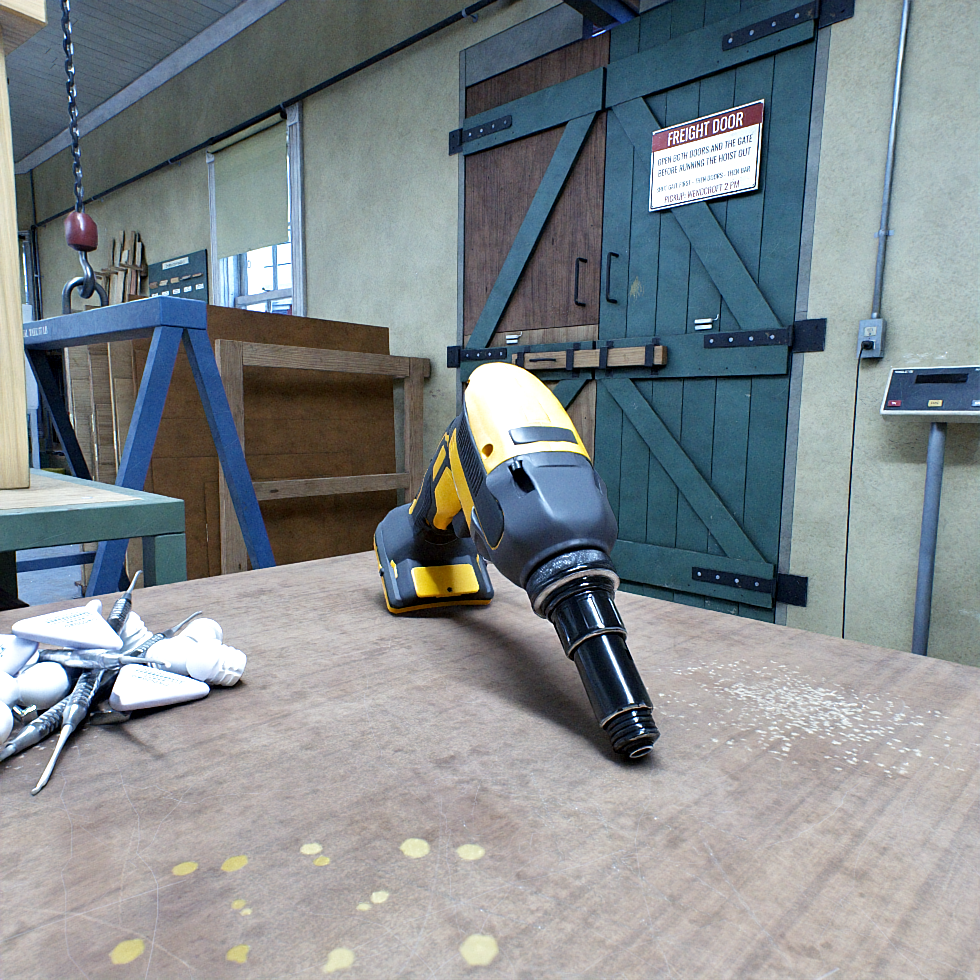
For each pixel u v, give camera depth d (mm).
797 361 2351
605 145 2792
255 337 3080
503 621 459
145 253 5651
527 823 236
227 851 220
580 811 243
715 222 2488
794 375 2360
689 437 2629
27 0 663
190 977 173
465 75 3250
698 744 294
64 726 283
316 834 228
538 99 2959
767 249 2395
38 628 316
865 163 2182
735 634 442
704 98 2508
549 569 305
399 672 368
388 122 3619
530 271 3081
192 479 2890
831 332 2275
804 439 2352
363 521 3513
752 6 2381
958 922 197
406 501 3494
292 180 4189
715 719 318
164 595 511
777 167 2357
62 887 204
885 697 349
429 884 205
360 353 3197
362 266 3846
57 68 5247
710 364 2532
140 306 1256
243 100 4516
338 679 357
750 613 2522
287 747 286
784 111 2332
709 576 2587
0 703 267
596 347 2850
